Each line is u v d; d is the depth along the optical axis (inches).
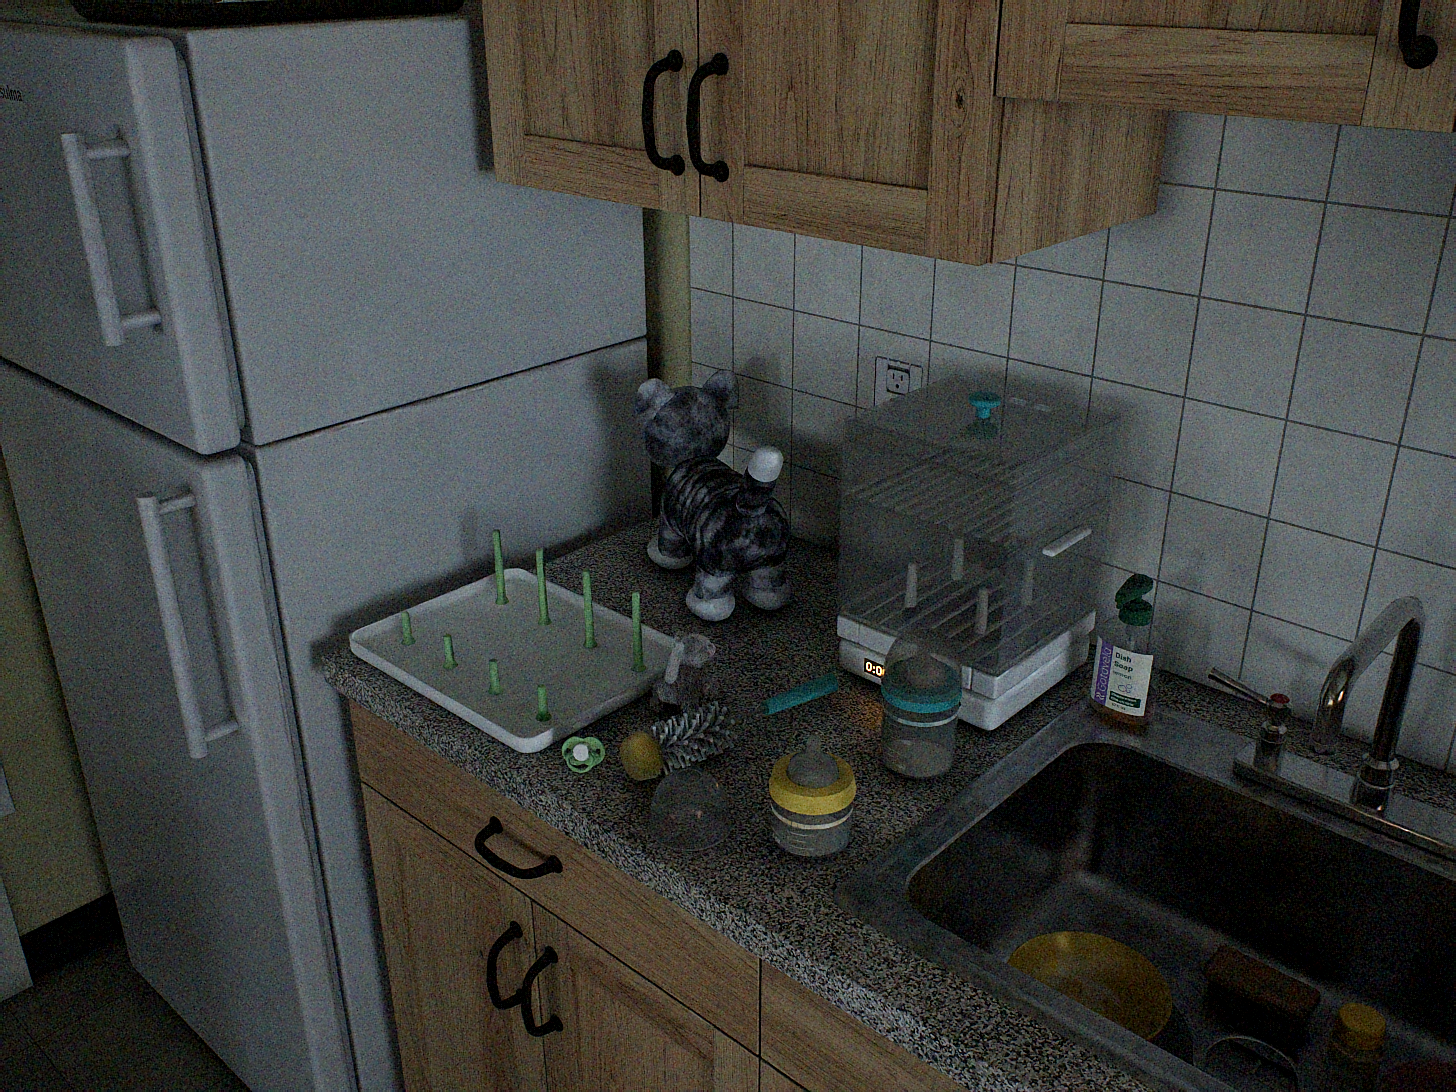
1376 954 49.24
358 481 63.15
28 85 57.13
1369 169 47.44
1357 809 49.20
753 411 72.45
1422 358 48.21
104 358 60.85
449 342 64.76
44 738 88.22
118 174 53.83
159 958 85.90
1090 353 57.33
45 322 64.48
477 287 65.07
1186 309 53.75
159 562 58.30
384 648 61.80
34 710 87.17
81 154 51.09
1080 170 47.94
